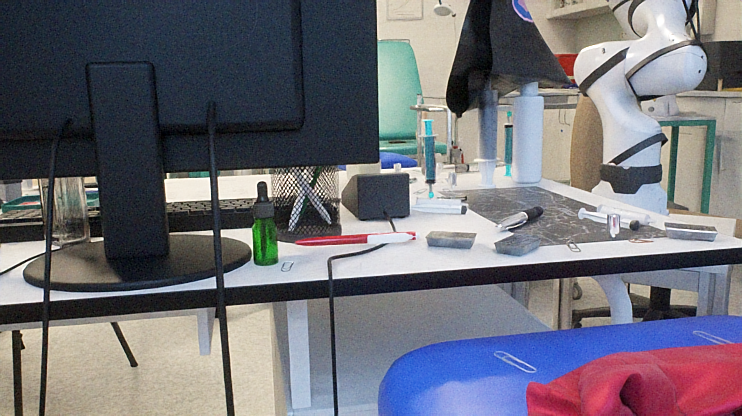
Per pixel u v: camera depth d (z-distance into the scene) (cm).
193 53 60.8
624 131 127.9
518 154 108.8
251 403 204.0
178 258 62.3
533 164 108.4
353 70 66.5
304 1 64.3
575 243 69.4
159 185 61.4
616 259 64.0
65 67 58.9
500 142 582.2
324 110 66.7
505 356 57.1
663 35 123.1
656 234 72.4
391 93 476.5
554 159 517.0
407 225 80.0
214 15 60.5
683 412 45.0
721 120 340.3
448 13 468.1
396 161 343.6
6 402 208.2
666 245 68.0
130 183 60.8
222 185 114.9
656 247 67.3
